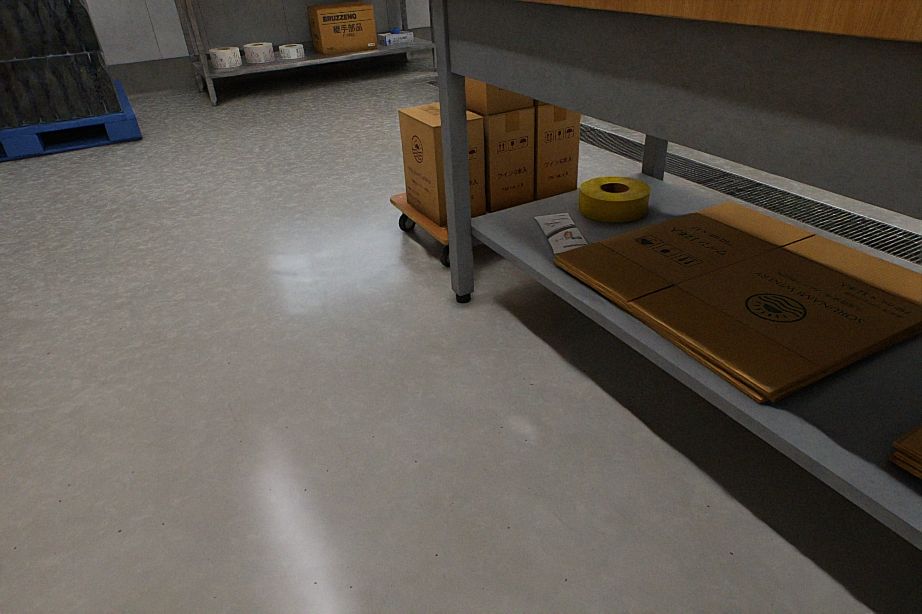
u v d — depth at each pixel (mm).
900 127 663
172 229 2426
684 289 1325
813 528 1119
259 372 1599
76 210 2648
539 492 1217
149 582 1092
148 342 1746
